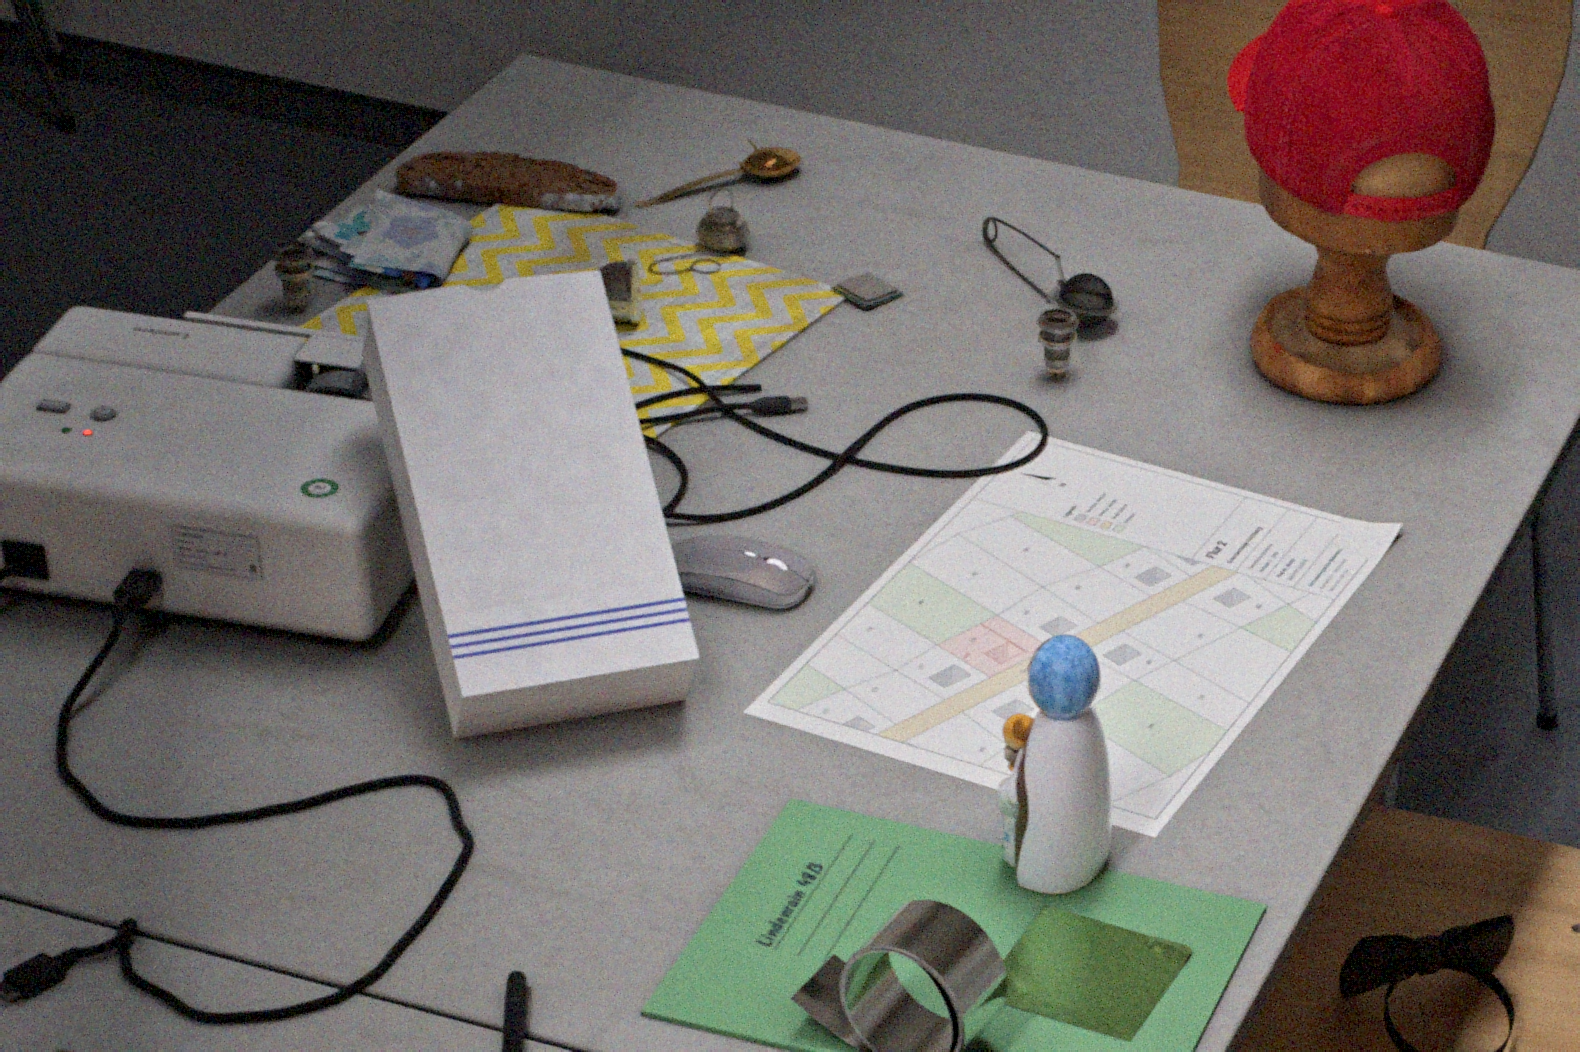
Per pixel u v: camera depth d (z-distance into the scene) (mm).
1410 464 2796
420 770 2418
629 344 2863
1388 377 2852
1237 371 2892
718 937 2294
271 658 2508
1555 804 3770
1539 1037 2734
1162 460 2780
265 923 2284
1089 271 3005
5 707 2446
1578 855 2914
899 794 2428
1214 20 3538
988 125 4473
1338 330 2861
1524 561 4130
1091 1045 2233
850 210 3064
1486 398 2881
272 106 4776
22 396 2544
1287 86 2714
